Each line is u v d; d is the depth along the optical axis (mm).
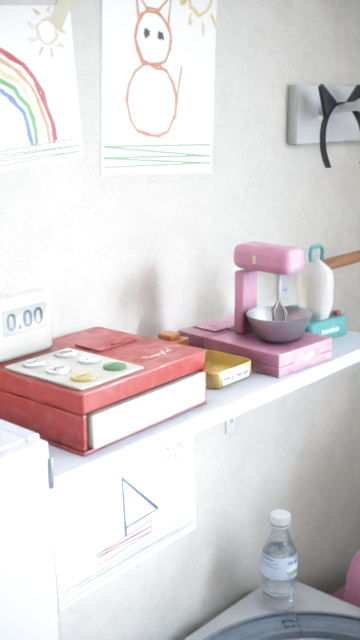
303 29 1295
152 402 863
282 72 1273
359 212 1505
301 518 1522
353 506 1665
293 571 1305
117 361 879
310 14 1303
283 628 1259
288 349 1042
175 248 1156
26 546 616
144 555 1207
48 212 982
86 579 1125
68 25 959
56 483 763
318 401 1502
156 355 908
